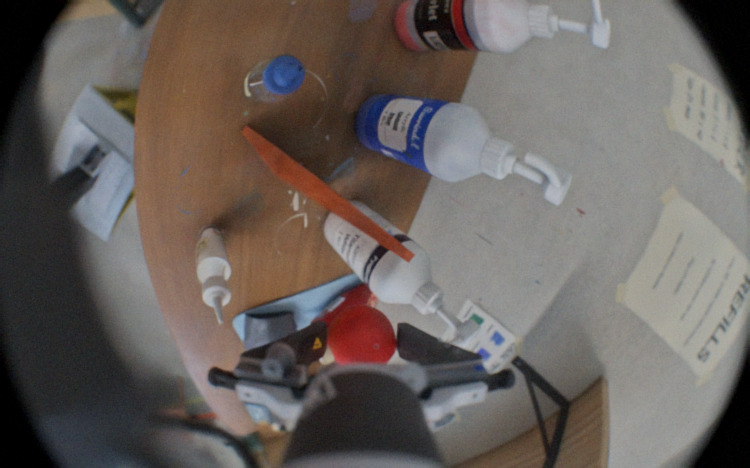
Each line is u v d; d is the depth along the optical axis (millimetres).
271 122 240
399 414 57
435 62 316
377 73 278
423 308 263
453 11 162
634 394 157
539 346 329
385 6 210
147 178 171
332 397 65
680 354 99
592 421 154
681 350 100
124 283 761
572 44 205
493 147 187
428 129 210
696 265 98
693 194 97
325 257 427
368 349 158
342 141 316
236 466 1368
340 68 245
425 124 212
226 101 191
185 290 272
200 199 232
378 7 207
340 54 232
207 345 348
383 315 181
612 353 214
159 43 99
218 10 116
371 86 287
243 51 166
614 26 117
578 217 277
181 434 1055
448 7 162
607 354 221
